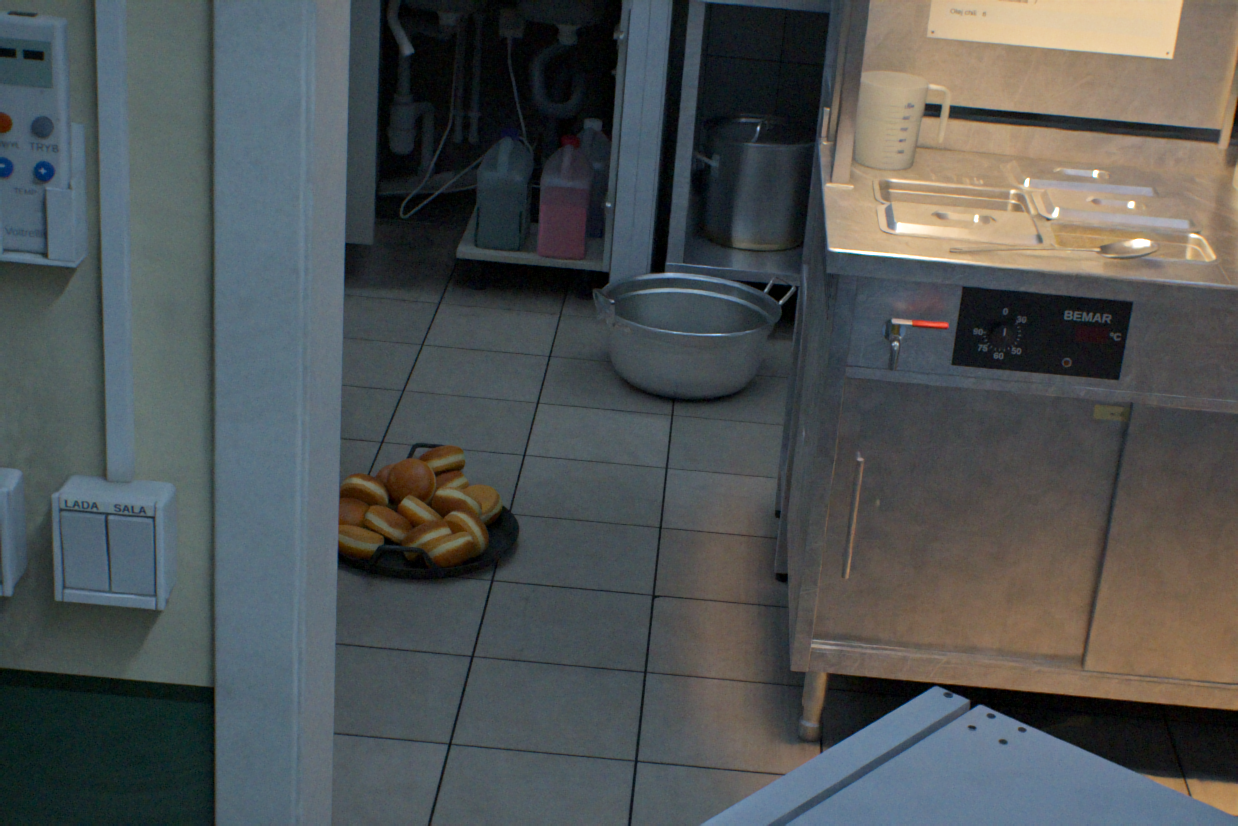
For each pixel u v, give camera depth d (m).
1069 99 3.816
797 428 4.143
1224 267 3.374
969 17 3.762
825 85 4.108
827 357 3.430
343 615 4.011
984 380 3.420
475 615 4.053
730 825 1.907
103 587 1.433
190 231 1.369
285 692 1.491
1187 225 3.542
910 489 3.532
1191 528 3.515
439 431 4.829
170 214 1.365
